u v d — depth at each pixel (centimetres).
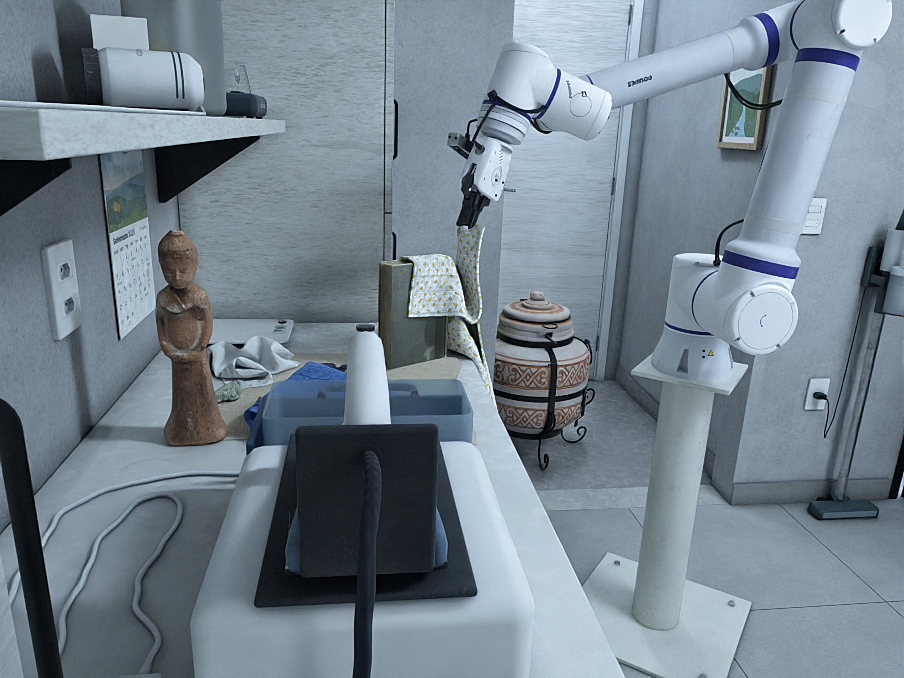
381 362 51.0
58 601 66.1
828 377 256.8
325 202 156.7
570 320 288.0
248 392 118.5
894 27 221.4
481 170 130.7
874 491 273.7
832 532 250.8
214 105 97.1
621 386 387.1
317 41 146.7
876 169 235.0
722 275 152.4
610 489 275.4
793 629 200.3
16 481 28.8
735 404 263.3
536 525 82.0
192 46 92.7
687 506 184.7
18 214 81.3
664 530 187.3
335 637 46.8
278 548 51.4
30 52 84.3
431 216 220.5
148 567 71.1
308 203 156.3
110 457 94.3
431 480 45.1
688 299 164.8
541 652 62.0
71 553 73.4
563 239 369.5
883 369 258.9
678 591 193.4
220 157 136.8
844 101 140.1
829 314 249.1
